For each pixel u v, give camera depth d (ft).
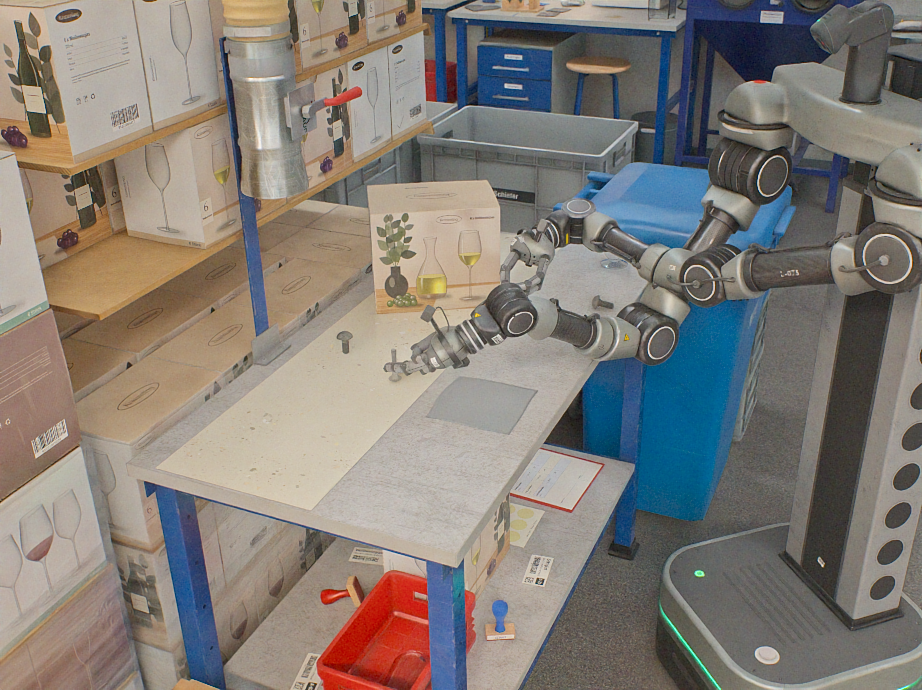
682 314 6.534
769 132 6.229
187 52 5.617
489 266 7.104
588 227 6.862
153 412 6.039
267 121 5.731
